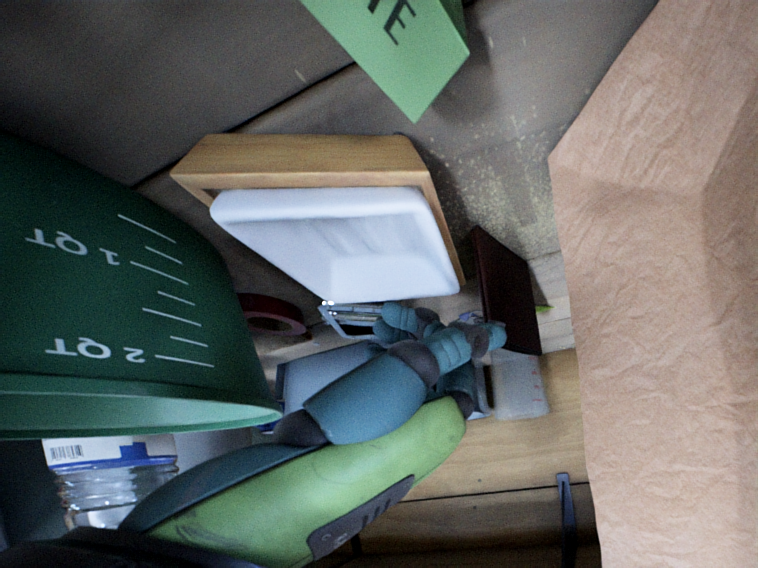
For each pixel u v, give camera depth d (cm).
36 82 9.6
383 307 13.1
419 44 8.0
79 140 11.4
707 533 12.3
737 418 11.1
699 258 11.5
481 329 12.4
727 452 11.4
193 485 5.8
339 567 63.2
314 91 11.4
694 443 12.0
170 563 5.0
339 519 7.9
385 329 14.2
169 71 9.9
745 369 10.4
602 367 15.1
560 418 57.3
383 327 14.1
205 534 5.6
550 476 58.7
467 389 12.8
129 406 19.4
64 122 10.8
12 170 10.5
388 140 12.9
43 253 10.7
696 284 11.7
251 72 10.3
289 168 11.6
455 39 8.0
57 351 10.6
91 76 9.7
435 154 14.6
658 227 12.2
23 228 10.5
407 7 7.2
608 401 14.8
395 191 13.1
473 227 20.2
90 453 20.5
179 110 11.0
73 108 10.4
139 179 13.3
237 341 17.3
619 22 10.5
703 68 9.9
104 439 21.0
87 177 12.1
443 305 30.9
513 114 13.3
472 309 32.9
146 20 8.7
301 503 6.9
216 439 36.5
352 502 8.1
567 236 15.7
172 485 5.8
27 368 10.0
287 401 38.1
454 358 11.4
